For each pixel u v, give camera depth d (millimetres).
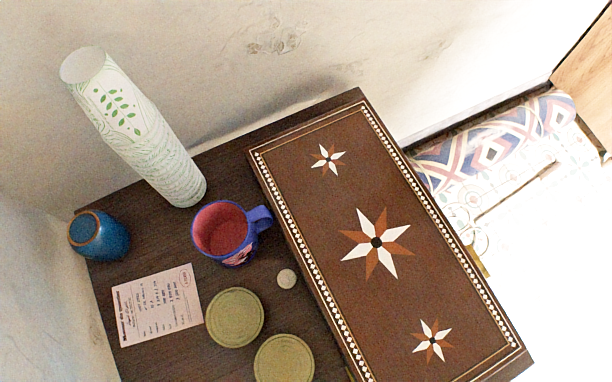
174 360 532
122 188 638
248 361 534
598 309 1087
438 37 735
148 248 597
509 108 1375
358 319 490
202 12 428
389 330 485
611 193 1243
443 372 464
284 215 545
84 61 332
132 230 608
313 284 507
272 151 585
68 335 521
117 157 588
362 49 653
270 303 566
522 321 1079
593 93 1165
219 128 659
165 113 555
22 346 410
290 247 529
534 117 1179
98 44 393
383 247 527
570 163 1287
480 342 478
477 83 1068
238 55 523
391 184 564
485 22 764
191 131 627
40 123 443
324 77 676
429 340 479
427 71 849
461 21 718
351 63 676
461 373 463
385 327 486
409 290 504
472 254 528
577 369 1020
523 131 1162
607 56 1049
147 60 450
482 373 462
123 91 358
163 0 387
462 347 476
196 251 596
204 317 557
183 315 556
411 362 469
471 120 1338
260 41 518
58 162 524
